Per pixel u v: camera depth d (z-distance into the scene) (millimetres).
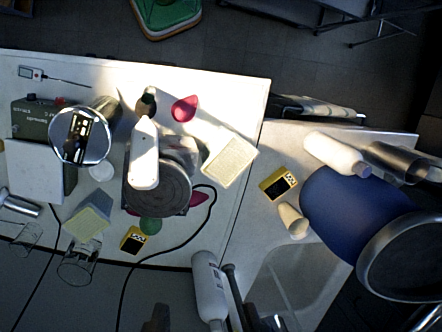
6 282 454
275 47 1331
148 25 1084
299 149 514
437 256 291
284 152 516
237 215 556
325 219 408
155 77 485
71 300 451
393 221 287
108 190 548
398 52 1305
